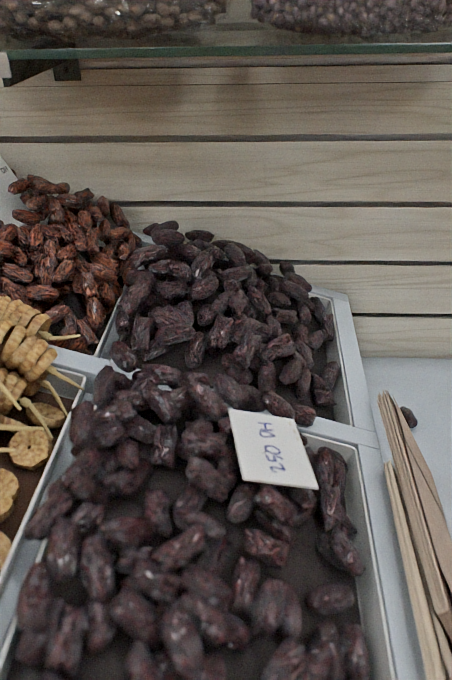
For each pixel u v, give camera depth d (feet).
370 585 1.893
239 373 2.359
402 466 2.212
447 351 3.584
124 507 1.744
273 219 3.161
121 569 1.522
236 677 1.535
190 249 2.759
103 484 1.663
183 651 1.362
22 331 1.975
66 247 2.587
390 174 2.980
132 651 1.397
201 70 2.754
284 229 3.190
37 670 1.438
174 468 1.907
